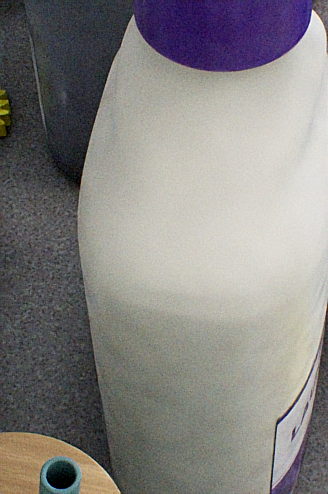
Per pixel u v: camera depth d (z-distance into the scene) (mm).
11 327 623
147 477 502
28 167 685
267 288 394
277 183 393
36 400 598
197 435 462
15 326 623
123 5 563
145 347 418
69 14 570
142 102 398
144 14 382
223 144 391
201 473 487
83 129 634
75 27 576
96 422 589
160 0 368
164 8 369
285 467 511
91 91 610
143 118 397
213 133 391
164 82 395
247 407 444
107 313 415
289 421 477
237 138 391
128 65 406
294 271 398
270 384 438
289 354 431
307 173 404
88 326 622
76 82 606
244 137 391
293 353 434
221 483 492
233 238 390
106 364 449
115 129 408
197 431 459
